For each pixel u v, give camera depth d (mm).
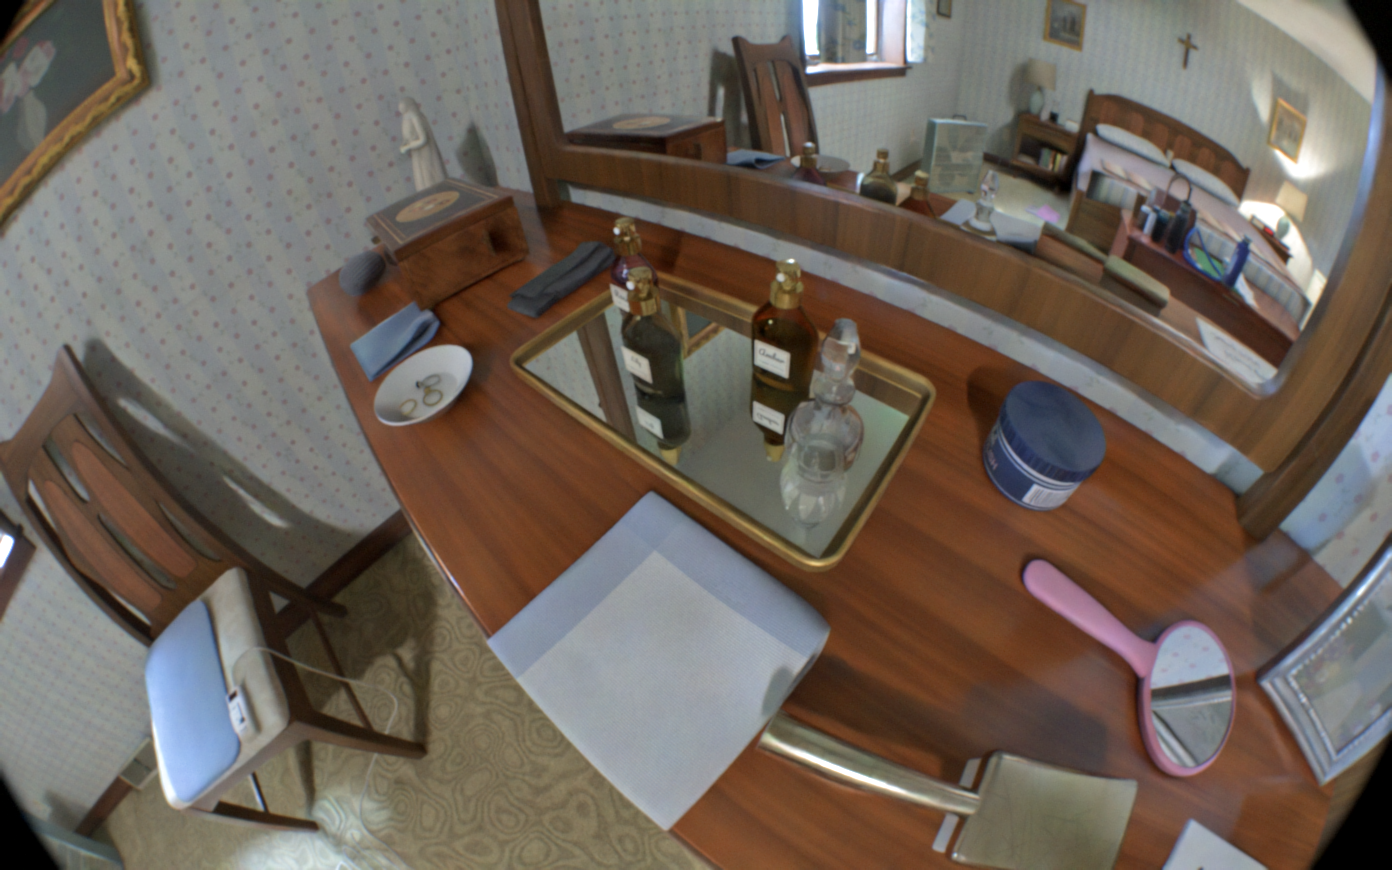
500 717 853
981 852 112
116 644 461
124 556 432
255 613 585
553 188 716
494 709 866
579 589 264
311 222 697
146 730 509
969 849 115
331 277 694
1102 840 91
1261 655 125
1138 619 194
